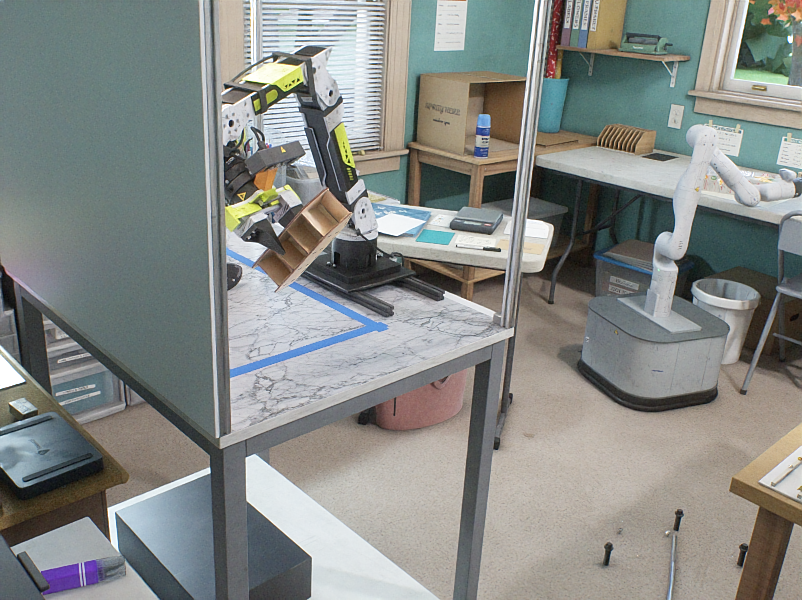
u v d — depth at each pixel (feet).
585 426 9.664
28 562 2.784
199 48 2.935
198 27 2.909
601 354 10.489
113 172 3.736
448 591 6.927
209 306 3.314
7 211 5.062
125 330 4.043
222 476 3.694
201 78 2.972
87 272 4.260
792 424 9.970
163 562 5.475
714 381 10.321
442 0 12.778
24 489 3.824
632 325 10.144
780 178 10.893
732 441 9.514
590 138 14.420
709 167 11.344
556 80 14.288
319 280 5.367
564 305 13.318
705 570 7.351
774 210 10.179
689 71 13.085
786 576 7.332
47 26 3.942
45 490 3.902
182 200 3.289
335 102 4.681
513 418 9.754
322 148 4.884
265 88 4.177
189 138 3.135
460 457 8.892
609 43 13.633
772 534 4.129
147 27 3.192
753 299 11.120
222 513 3.781
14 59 4.382
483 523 5.411
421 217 9.120
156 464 8.468
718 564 7.438
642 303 10.790
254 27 6.114
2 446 4.132
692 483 8.652
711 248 13.465
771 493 3.997
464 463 8.785
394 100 12.665
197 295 3.373
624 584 7.122
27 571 2.749
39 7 3.965
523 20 14.252
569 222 15.492
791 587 7.198
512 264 4.706
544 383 10.658
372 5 12.098
